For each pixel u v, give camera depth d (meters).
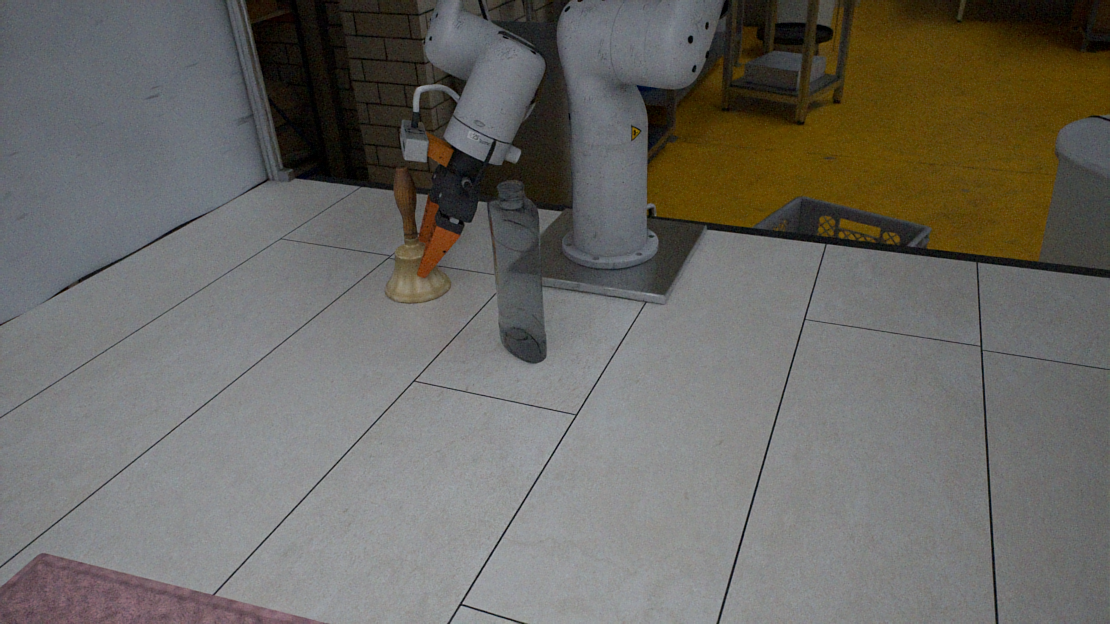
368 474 0.744
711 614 0.600
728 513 0.686
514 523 0.685
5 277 0.995
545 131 3.280
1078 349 0.872
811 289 1.002
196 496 0.728
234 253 1.147
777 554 0.647
